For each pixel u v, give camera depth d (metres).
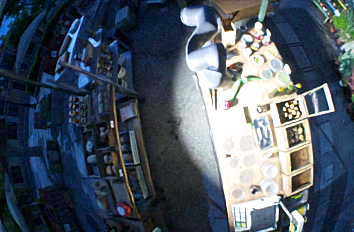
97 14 2.658
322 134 1.294
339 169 1.047
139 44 2.385
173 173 1.930
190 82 1.989
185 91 1.998
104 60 1.855
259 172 0.855
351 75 0.859
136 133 1.881
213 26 0.401
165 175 1.963
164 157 1.995
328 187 1.092
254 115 0.912
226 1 1.483
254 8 1.611
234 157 0.926
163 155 2.003
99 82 1.660
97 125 1.441
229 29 0.976
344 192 0.857
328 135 1.245
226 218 1.612
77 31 1.035
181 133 1.954
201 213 1.734
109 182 1.321
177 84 2.047
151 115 2.125
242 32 0.959
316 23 1.309
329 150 1.206
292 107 0.752
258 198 0.826
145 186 1.735
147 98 2.179
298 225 0.345
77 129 2.037
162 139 2.031
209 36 0.442
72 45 1.003
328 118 1.268
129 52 2.232
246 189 0.867
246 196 0.859
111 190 1.306
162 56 2.184
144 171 1.790
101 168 1.264
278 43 1.617
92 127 1.471
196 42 0.443
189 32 2.086
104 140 1.326
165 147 2.005
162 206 1.926
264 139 0.840
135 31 2.484
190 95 1.970
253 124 0.905
